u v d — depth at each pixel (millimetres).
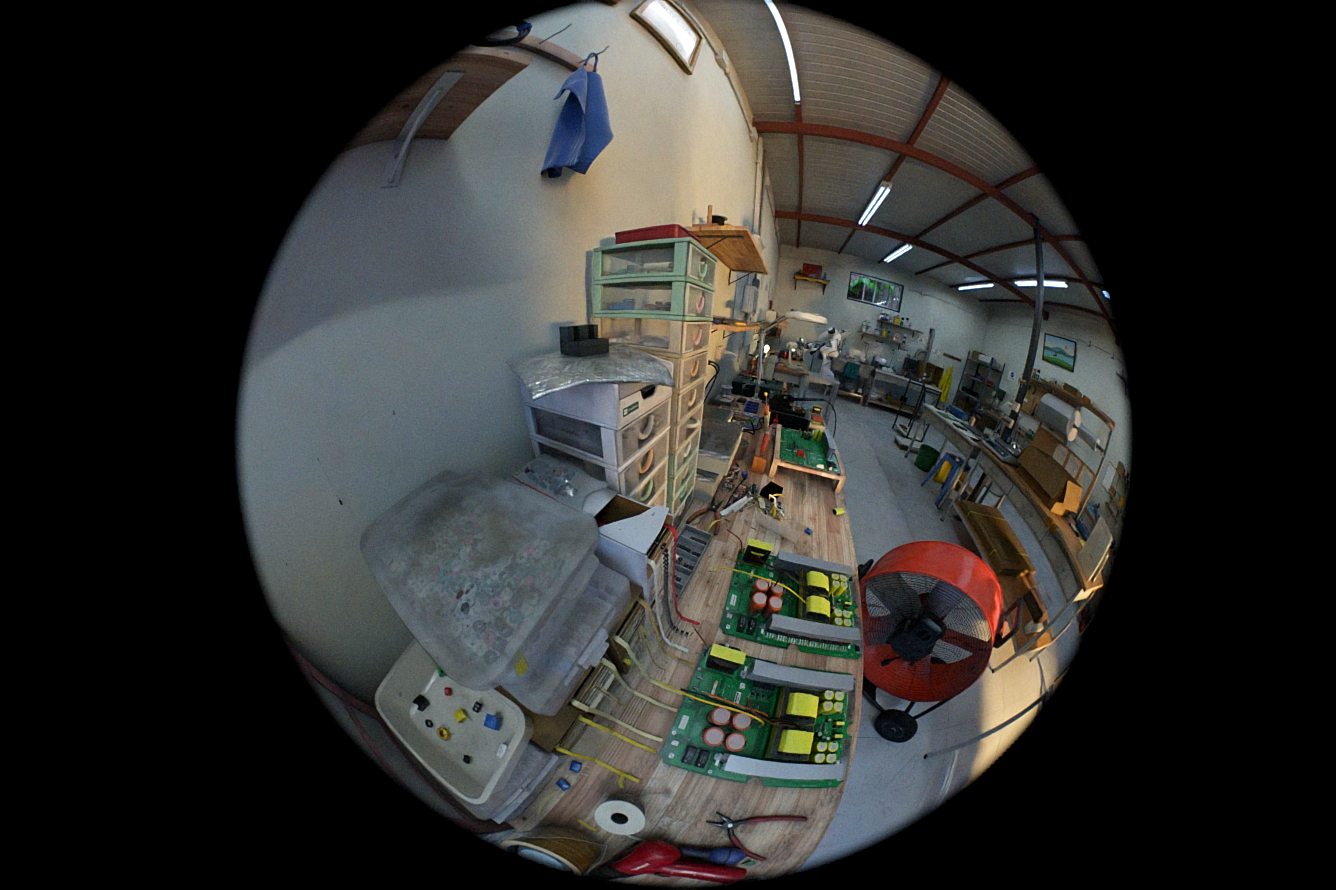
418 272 165
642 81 240
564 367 267
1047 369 1284
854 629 340
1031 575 580
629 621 264
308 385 74
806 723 212
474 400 296
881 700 572
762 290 2726
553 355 342
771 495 725
